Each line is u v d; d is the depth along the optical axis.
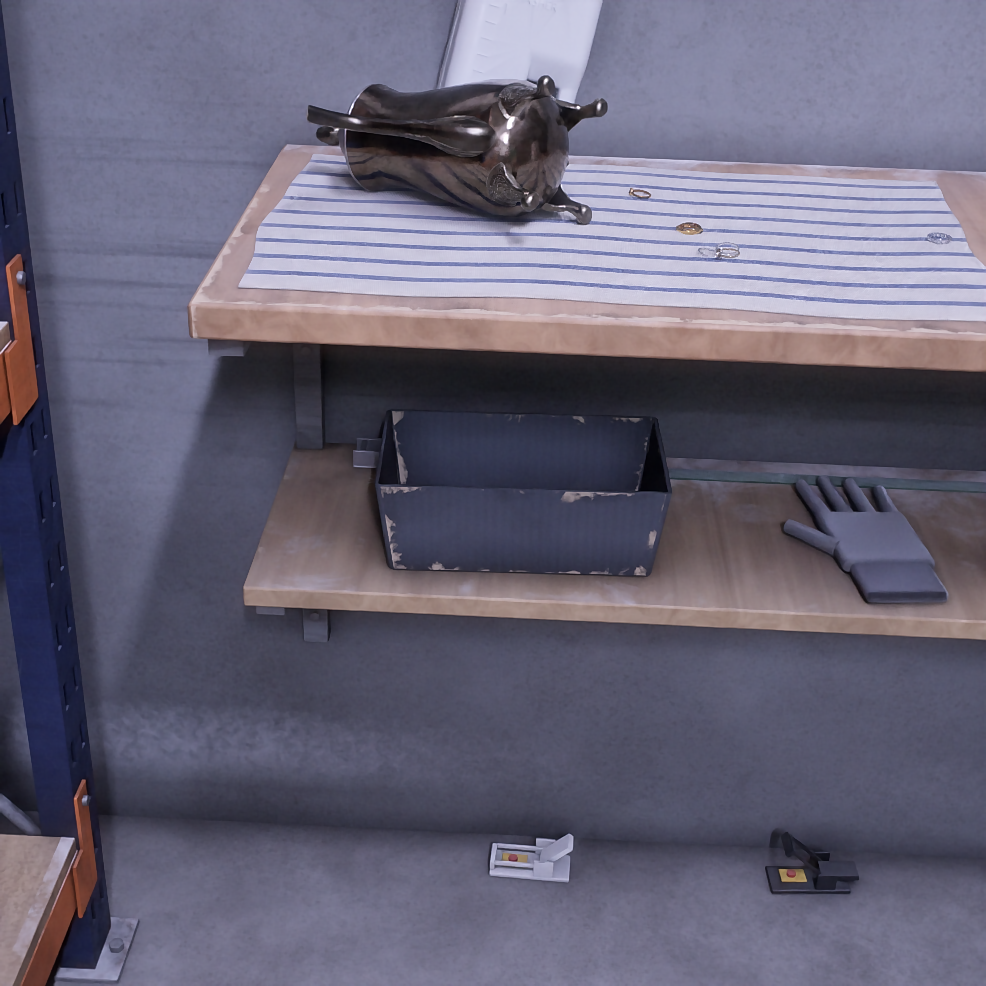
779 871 1.932
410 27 1.518
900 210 1.430
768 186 1.486
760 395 1.688
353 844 1.969
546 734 1.916
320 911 1.861
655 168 1.529
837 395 1.685
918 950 1.832
